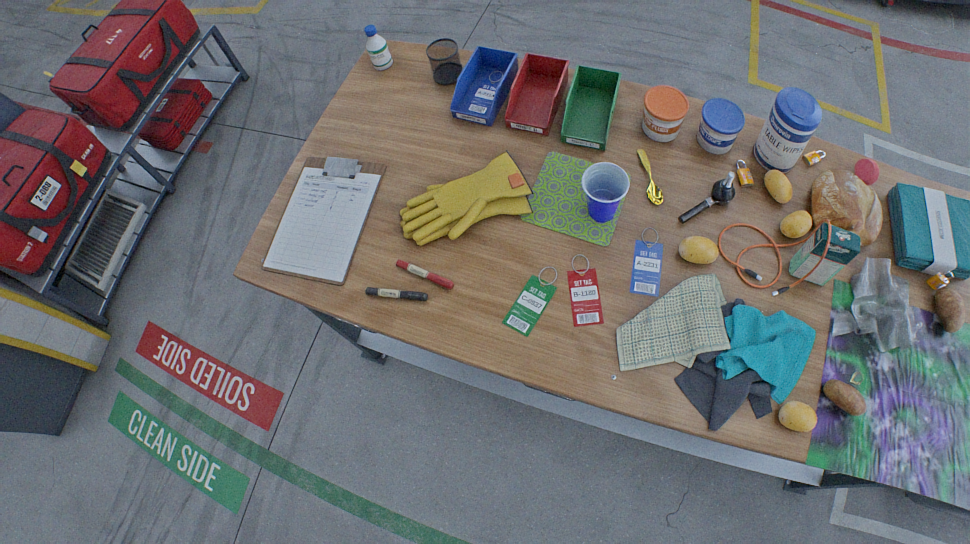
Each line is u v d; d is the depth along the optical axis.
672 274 1.030
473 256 1.098
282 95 2.575
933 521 1.413
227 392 1.951
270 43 2.791
